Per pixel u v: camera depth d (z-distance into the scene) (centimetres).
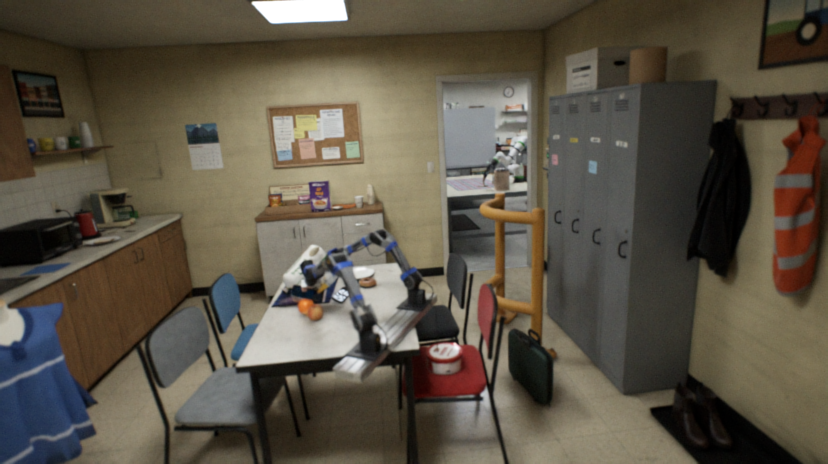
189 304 449.9
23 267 282.3
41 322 195.0
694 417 241.1
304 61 428.8
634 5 293.0
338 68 433.3
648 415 248.0
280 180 452.4
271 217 417.2
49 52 362.8
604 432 237.0
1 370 176.6
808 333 188.9
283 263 429.4
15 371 180.8
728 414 237.6
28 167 290.4
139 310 360.8
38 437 188.7
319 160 450.1
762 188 206.5
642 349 261.1
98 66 411.7
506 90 1297.3
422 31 421.0
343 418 261.0
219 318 243.5
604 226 272.5
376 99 443.5
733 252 226.8
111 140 427.6
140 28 342.1
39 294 255.6
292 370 188.8
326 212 422.4
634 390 267.4
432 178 467.5
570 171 313.9
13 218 313.9
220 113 432.0
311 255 262.9
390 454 230.4
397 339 193.2
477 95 1294.4
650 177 236.8
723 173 212.8
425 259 487.3
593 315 295.9
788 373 199.9
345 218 425.3
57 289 270.4
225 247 462.5
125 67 414.2
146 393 297.2
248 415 197.2
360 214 425.9
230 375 229.1
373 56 434.0
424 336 261.2
